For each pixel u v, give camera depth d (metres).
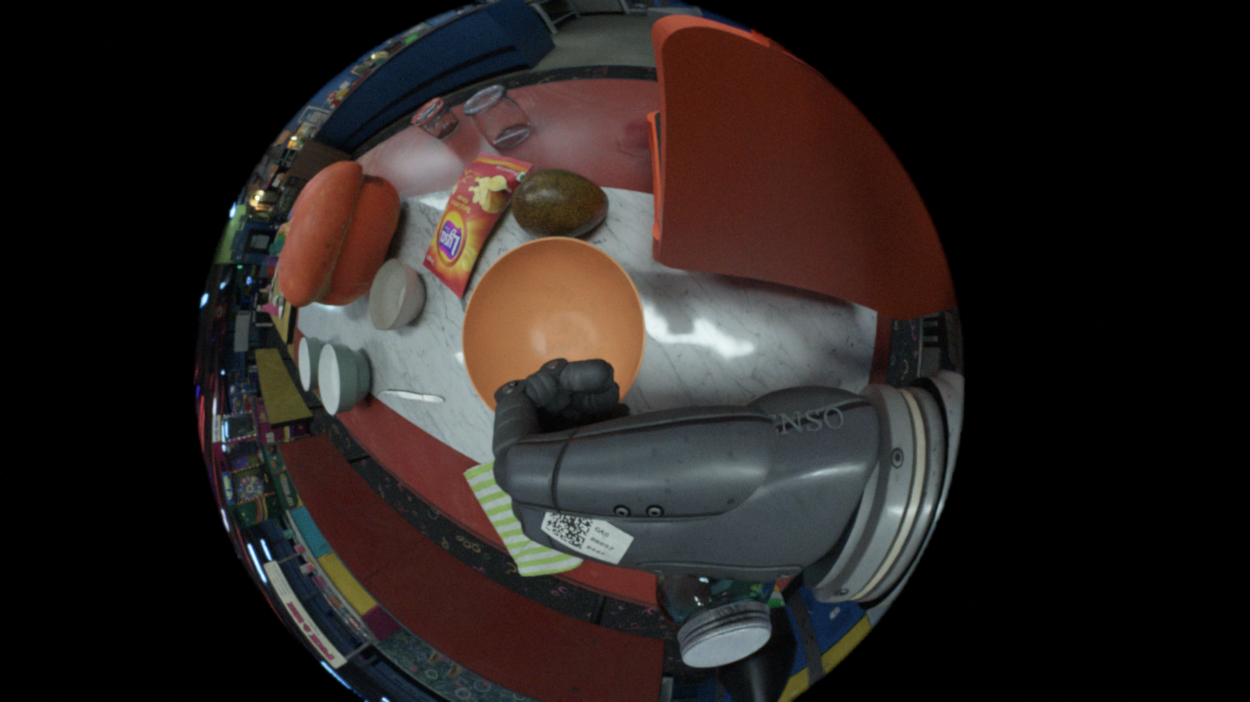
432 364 0.311
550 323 0.255
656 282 0.231
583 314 0.245
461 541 1.309
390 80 0.606
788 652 0.064
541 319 0.254
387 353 0.339
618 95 0.215
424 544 0.550
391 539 0.505
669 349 0.233
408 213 0.316
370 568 0.376
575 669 0.311
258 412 1.288
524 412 0.080
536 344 0.258
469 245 0.252
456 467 0.315
